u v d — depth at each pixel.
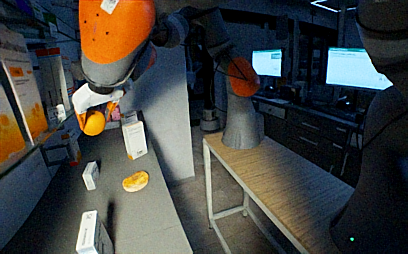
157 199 0.561
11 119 0.232
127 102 1.636
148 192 0.594
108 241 0.362
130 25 0.248
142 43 0.309
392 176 0.330
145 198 0.565
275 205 0.607
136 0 0.226
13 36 0.259
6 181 0.409
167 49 1.632
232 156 0.952
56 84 0.481
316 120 1.379
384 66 0.239
